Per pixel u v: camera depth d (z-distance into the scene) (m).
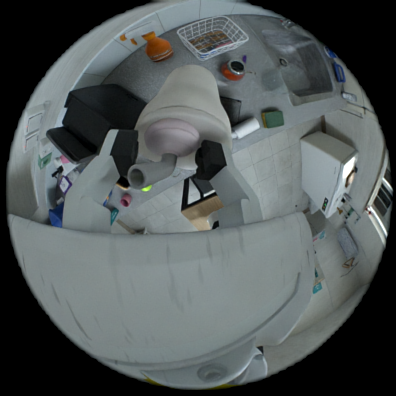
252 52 0.200
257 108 0.357
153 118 0.050
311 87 0.321
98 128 0.171
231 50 0.208
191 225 2.188
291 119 0.364
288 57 0.236
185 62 0.248
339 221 1.166
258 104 0.346
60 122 0.190
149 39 0.099
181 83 0.060
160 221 2.102
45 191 0.354
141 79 0.271
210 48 0.208
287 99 0.310
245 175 1.584
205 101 0.054
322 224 1.637
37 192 0.235
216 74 0.283
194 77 0.064
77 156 0.147
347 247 0.779
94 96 0.155
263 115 0.357
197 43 0.191
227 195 0.065
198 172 0.067
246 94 0.326
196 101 0.051
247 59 0.227
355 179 0.625
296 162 1.440
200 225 0.977
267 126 0.373
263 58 0.209
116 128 0.185
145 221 2.102
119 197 0.598
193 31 0.147
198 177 0.067
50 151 0.213
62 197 0.573
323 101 0.251
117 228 1.946
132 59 0.202
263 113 0.355
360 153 0.402
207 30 0.143
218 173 0.063
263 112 0.365
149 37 0.091
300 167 1.491
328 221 1.553
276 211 2.093
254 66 0.244
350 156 0.487
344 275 0.550
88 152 0.183
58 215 0.401
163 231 2.295
